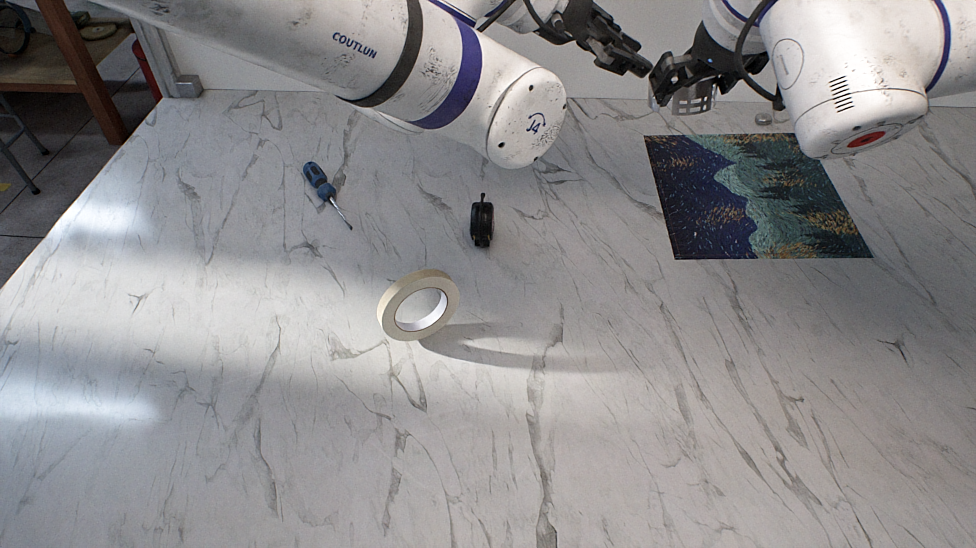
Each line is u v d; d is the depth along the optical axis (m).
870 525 0.732
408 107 0.542
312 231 1.117
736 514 0.747
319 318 0.980
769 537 0.728
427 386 0.887
